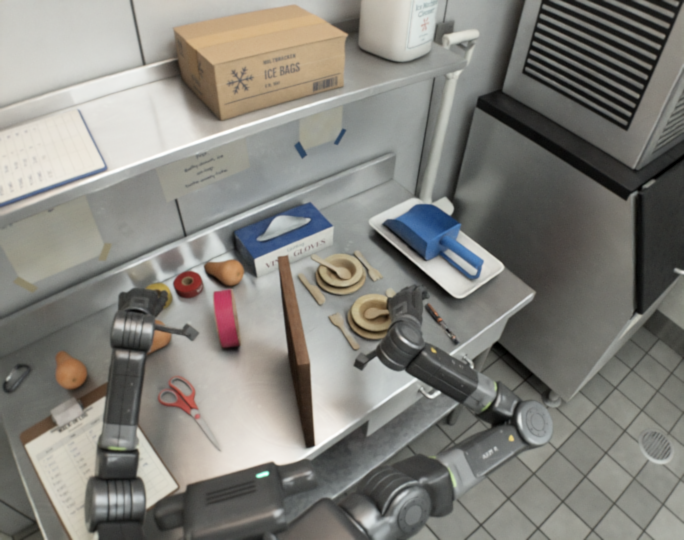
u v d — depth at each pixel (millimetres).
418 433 1726
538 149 1545
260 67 835
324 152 1419
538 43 1481
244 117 871
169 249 1220
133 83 913
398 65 1081
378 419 1171
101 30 824
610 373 2250
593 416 2082
